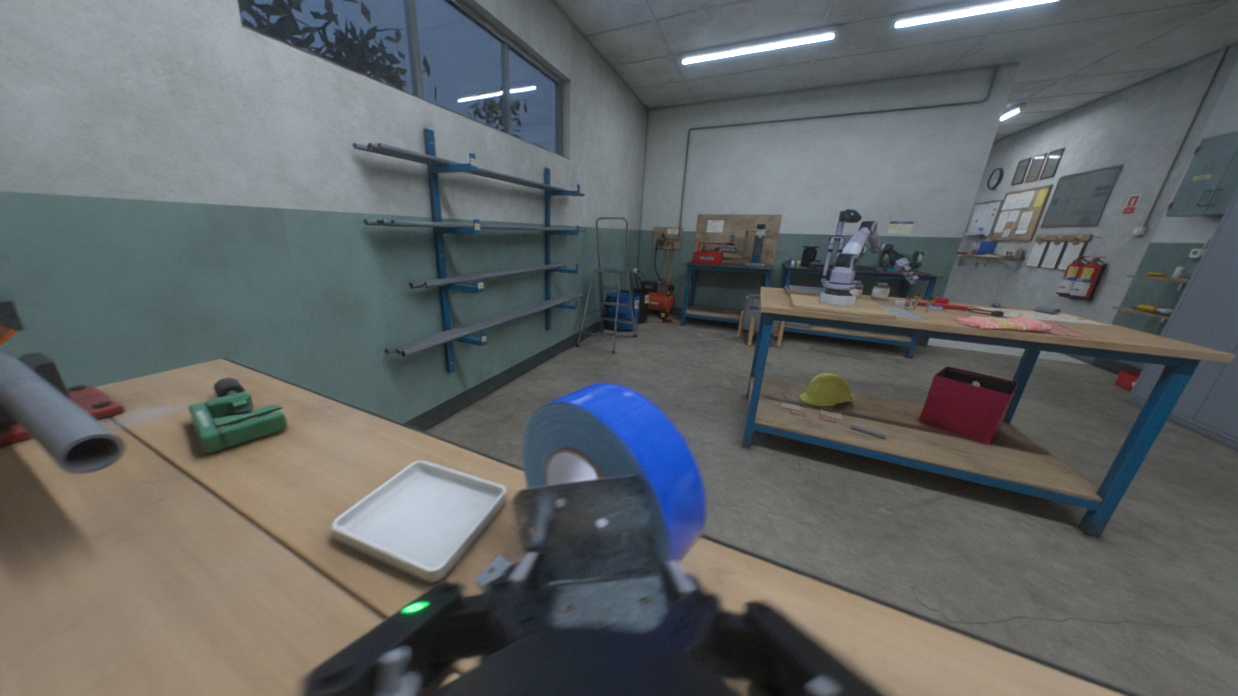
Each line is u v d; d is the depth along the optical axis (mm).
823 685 83
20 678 206
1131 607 1144
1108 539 1408
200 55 1039
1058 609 1131
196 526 312
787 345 3831
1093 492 1411
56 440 276
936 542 1370
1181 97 3083
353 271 1527
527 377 2802
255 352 1261
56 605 246
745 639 115
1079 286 3600
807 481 1694
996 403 1679
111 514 322
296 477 376
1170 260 2966
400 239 1704
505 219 2378
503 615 99
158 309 1038
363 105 1464
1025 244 4607
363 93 1457
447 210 1932
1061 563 1295
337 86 1369
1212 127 2828
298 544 298
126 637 228
